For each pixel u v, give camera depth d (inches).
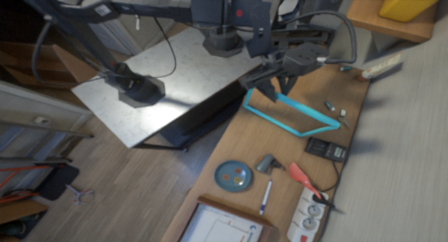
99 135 53.84
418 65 16.71
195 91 24.63
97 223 45.48
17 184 46.13
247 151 19.10
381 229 12.01
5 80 60.68
